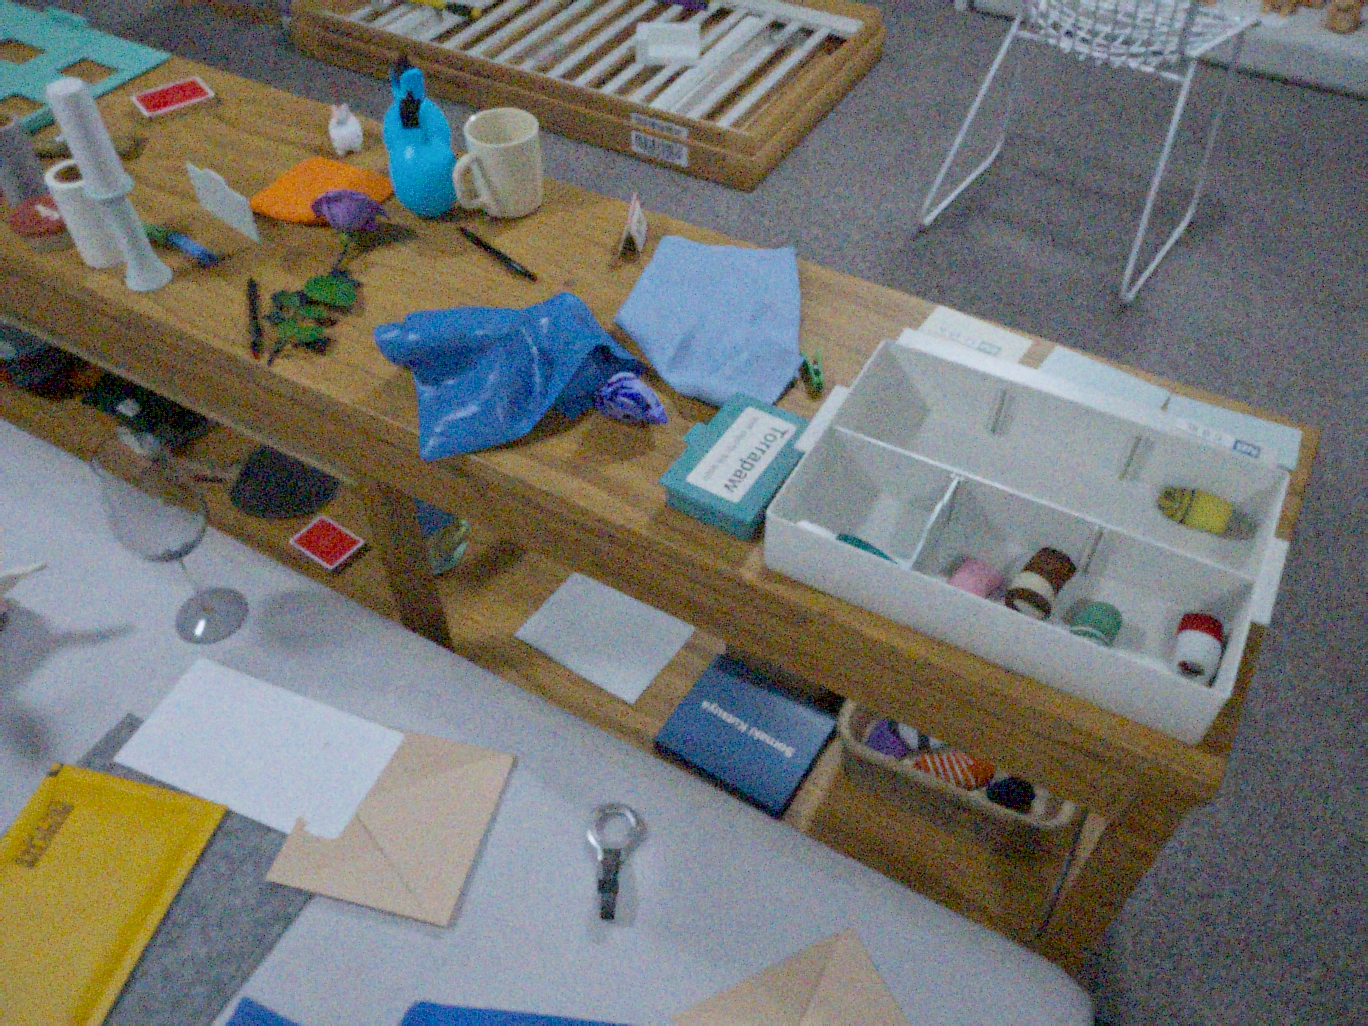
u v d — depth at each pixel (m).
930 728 0.949
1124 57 2.199
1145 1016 1.407
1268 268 2.449
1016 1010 0.855
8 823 0.963
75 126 1.062
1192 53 2.130
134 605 1.118
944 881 1.277
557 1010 0.857
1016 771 0.926
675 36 2.895
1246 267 2.452
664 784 0.988
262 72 3.070
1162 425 0.957
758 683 1.427
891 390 1.072
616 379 1.024
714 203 2.630
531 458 1.030
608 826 0.958
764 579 0.934
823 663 0.966
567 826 0.958
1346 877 1.526
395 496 1.221
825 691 1.428
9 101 1.478
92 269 1.229
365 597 1.554
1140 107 2.918
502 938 0.894
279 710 1.029
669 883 0.924
